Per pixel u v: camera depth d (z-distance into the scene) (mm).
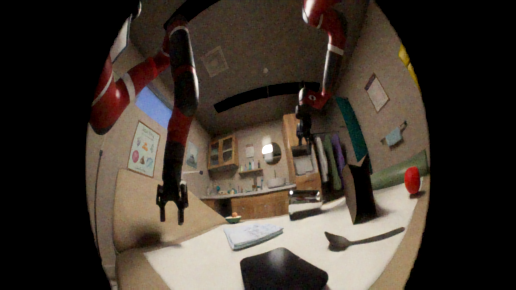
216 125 2327
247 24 664
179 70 153
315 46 836
